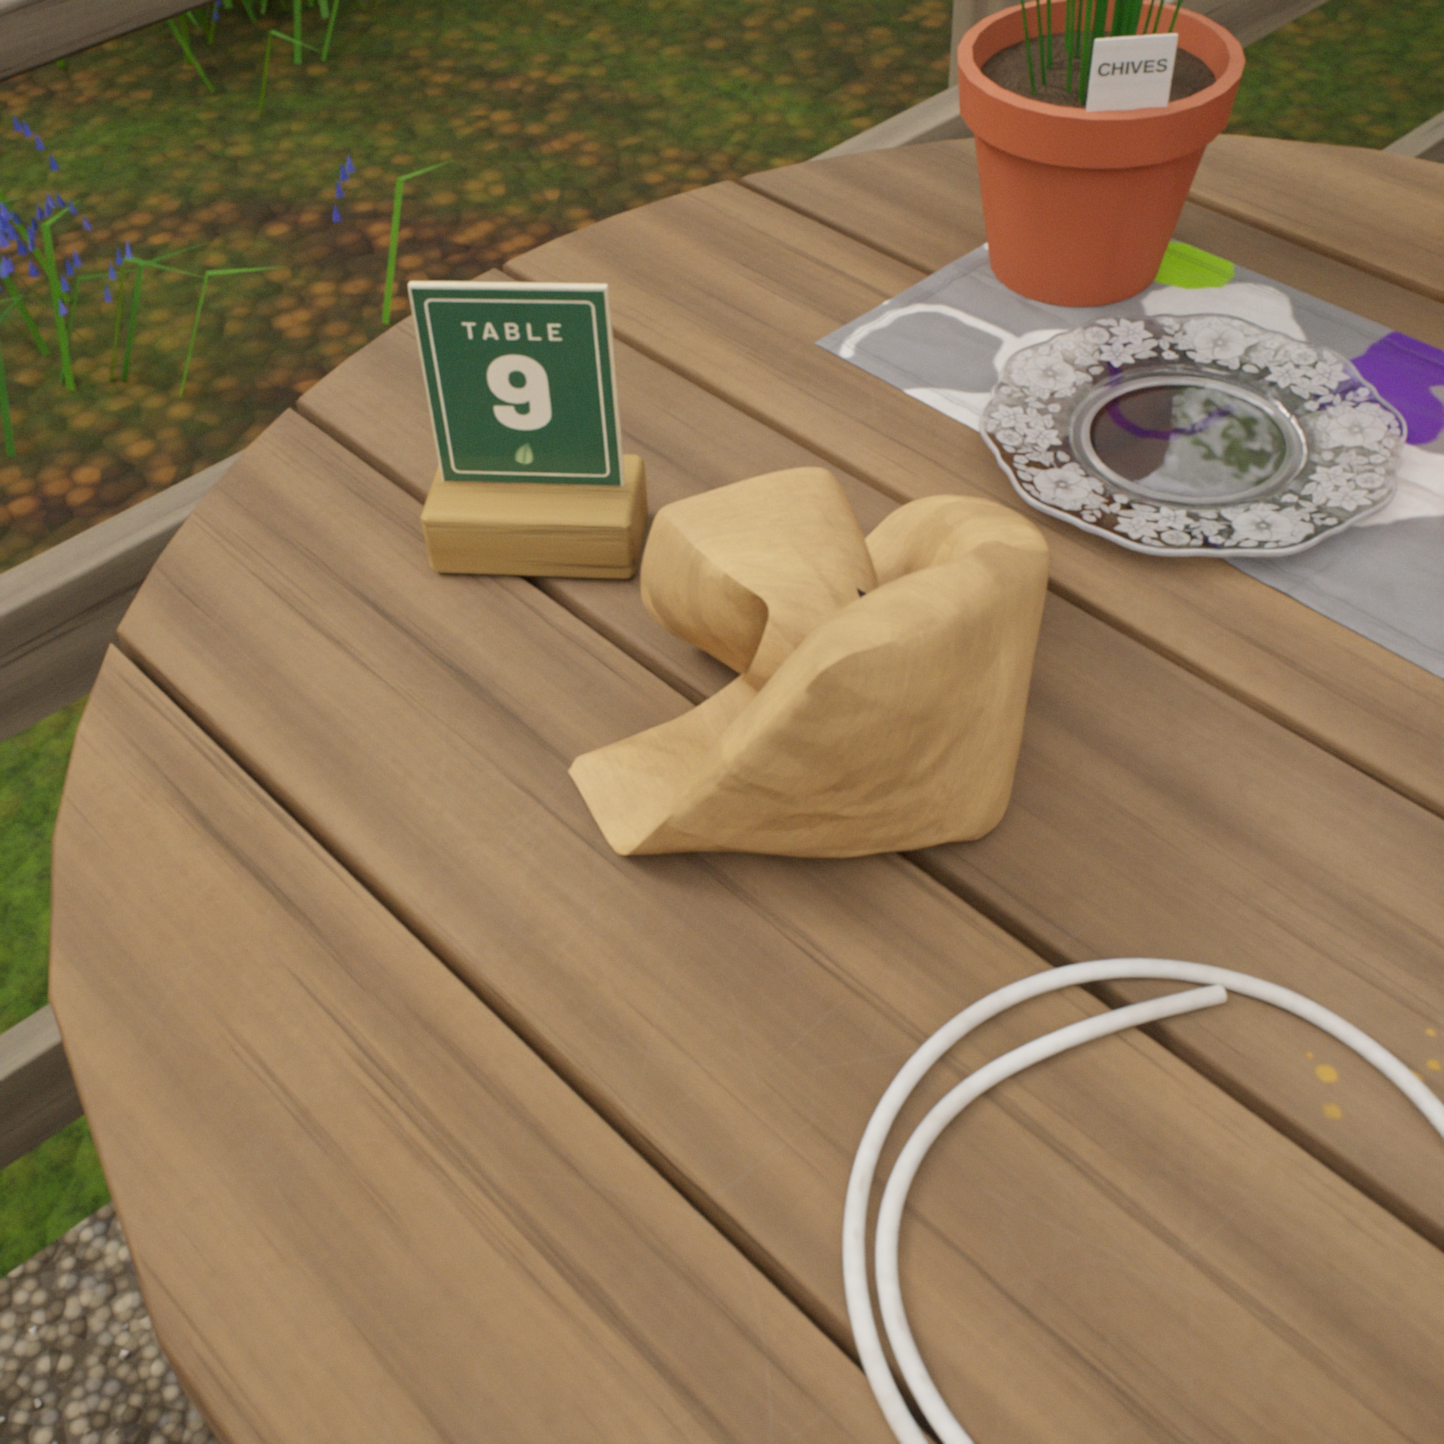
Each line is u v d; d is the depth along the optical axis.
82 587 1.083
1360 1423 0.427
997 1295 0.456
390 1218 0.482
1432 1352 0.438
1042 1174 0.480
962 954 0.534
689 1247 0.471
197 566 0.689
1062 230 0.749
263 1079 0.517
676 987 0.532
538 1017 0.527
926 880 0.555
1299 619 0.630
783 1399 0.440
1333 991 0.516
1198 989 0.514
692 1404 0.440
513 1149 0.495
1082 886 0.550
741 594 0.547
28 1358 1.427
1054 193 0.736
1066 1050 0.507
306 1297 0.467
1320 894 0.542
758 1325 0.454
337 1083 0.514
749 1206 0.478
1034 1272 0.460
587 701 0.622
